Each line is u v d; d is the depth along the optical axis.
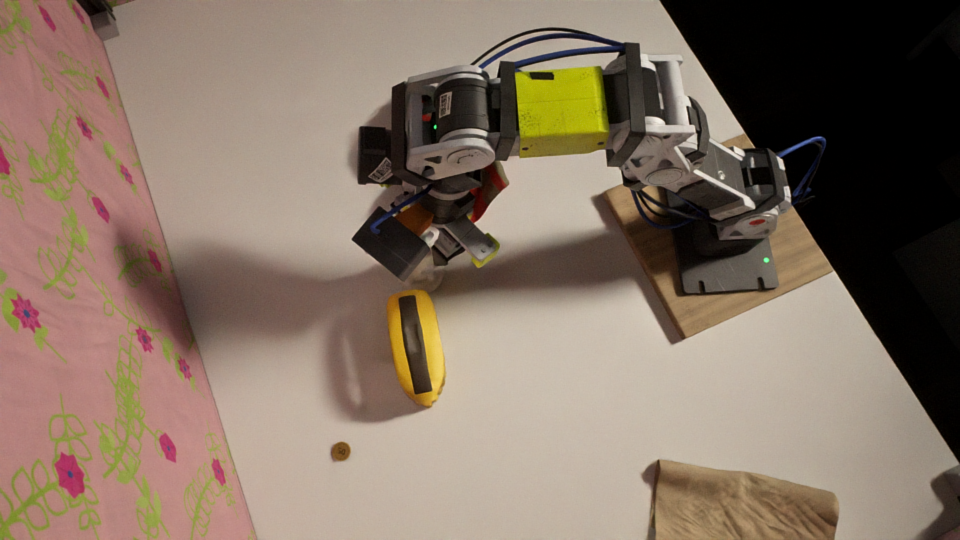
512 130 0.528
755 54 1.827
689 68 0.962
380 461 0.784
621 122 0.529
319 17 0.989
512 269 0.862
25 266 0.509
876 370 0.820
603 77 0.544
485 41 0.976
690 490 0.767
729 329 0.837
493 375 0.817
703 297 0.833
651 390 0.812
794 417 0.802
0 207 0.509
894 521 0.764
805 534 0.754
